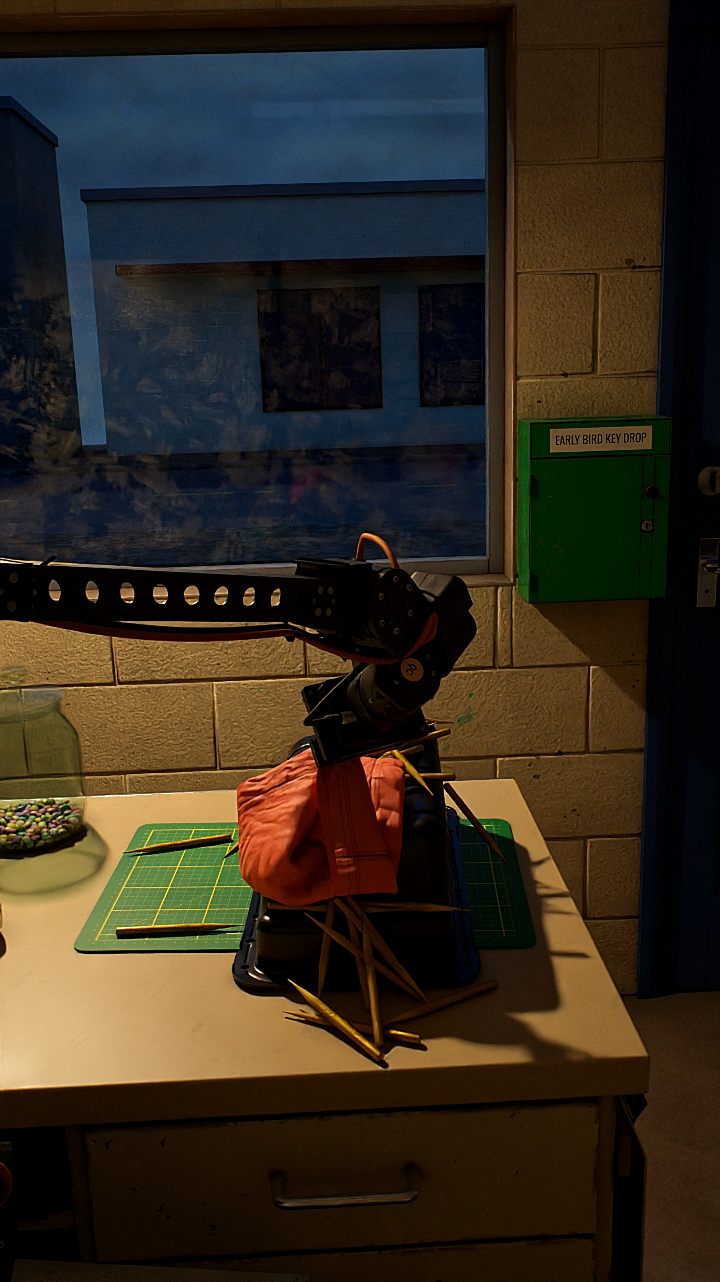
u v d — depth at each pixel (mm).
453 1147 900
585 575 2205
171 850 1279
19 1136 930
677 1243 1867
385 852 1005
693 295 2208
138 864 1246
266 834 1031
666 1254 1845
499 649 2367
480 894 1152
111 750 2384
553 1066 881
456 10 2078
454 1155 902
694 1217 1922
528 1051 894
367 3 2053
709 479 2291
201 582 724
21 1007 979
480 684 2385
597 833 2482
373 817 1025
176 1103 875
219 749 2395
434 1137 897
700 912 2543
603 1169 937
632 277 2192
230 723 2381
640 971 2555
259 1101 877
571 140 2126
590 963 1020
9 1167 890
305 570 855
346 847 1003
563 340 2217
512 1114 895
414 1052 898
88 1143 885
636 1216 975
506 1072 881
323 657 2354
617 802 2465
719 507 2315
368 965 951
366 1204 869
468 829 1311
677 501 2295
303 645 2346
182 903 1153
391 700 891
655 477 2164
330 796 1026
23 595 622
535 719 2410
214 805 1412
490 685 2386
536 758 2432
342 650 875
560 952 1041
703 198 2164
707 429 2274
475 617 2348
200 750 2393
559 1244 928
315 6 2050
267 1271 922
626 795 2462
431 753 1204
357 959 974
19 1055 910
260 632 843
